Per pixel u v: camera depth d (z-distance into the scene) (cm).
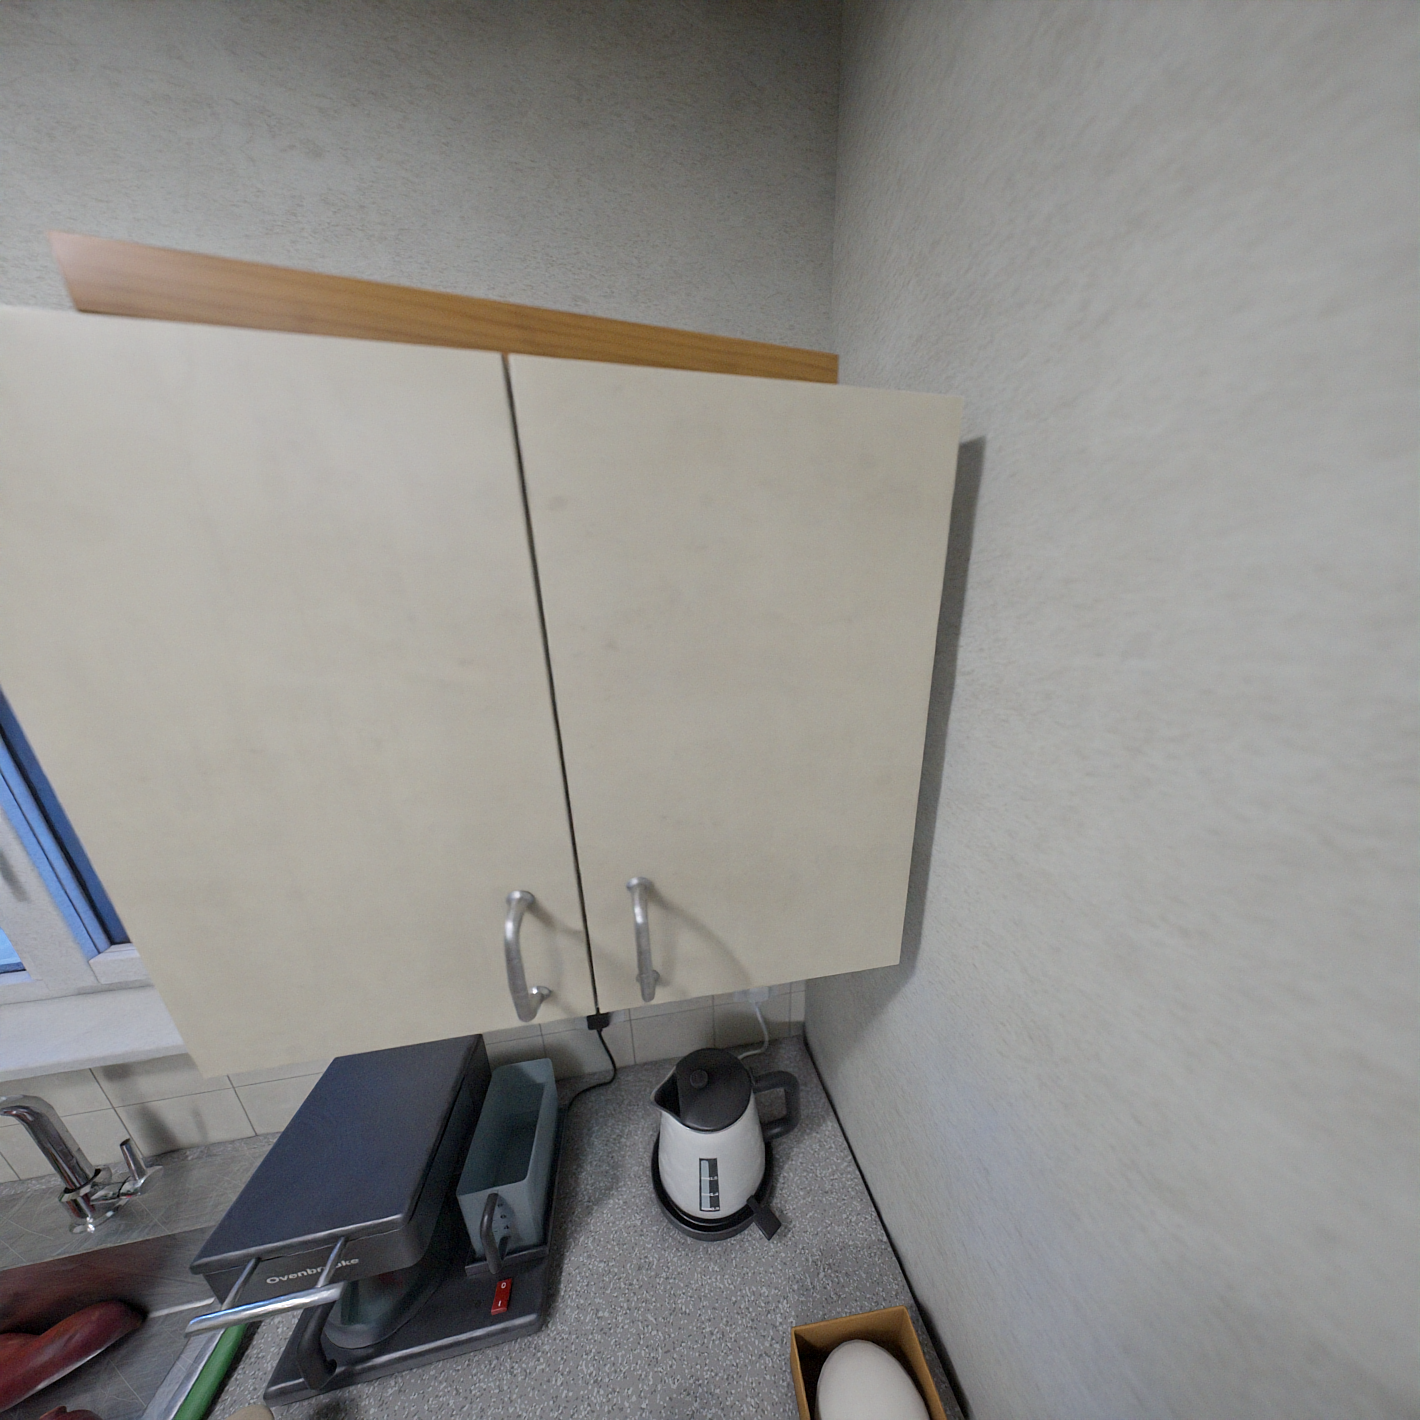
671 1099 67.8
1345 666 17.7
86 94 39.4
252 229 43.7
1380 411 16.4
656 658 32.4
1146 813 25.1
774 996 85.6
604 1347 50.2
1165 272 22.2
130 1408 54.4
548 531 28.8
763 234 51.5
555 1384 47.8
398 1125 51.1
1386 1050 17.5
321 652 28.3
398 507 26.9
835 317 54.1
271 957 33.3
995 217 31.4
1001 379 32.0
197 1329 36.5
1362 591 17.1
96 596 25.4
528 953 37.4
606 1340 50.7
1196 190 20.8
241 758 29.2
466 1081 59.7
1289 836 19.6
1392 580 16.4
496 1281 53.4
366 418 25.4
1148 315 23.1
